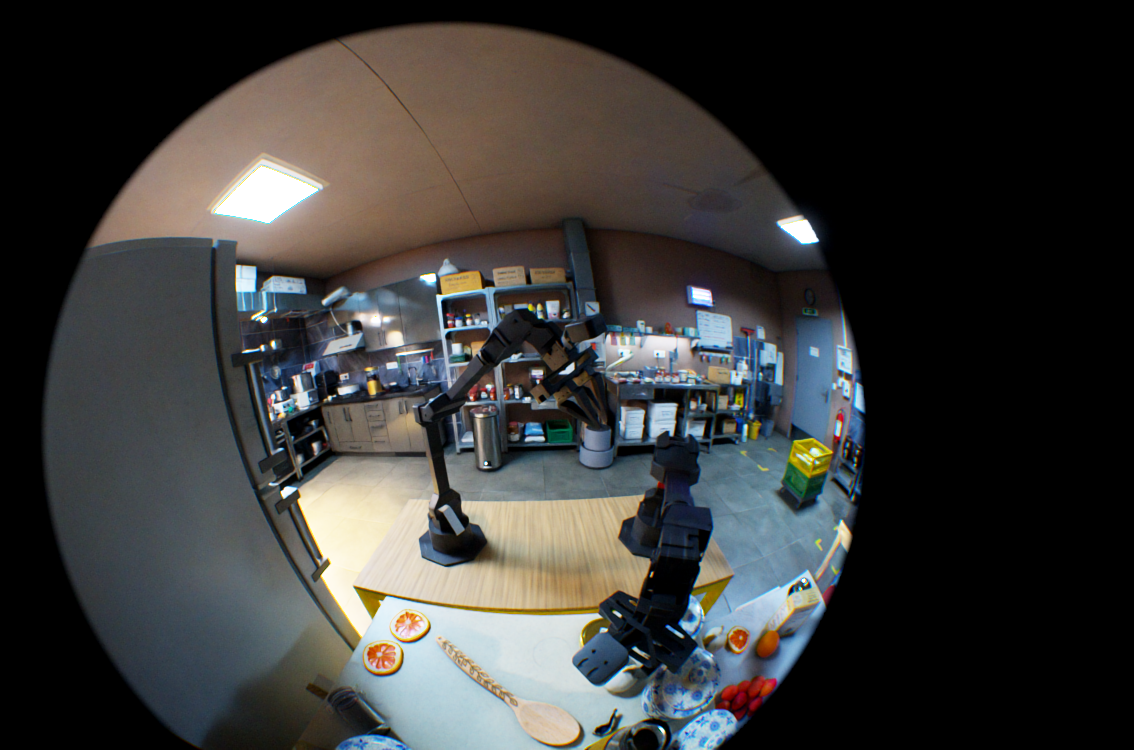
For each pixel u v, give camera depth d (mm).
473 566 701
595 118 580
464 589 625
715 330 2315
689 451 373
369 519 2334
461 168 1364
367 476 3204
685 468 344
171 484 262
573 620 366
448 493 751
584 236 2310
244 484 420
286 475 3026
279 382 3512
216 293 327
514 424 3246
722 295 2085
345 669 310
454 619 416
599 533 725
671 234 1999
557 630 355
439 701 259
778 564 659
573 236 2350
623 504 827
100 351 112
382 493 2773
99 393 122
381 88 432
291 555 516
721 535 1232
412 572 702
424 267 3207
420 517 962
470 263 3049
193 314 287
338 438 3786
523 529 822
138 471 200
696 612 216
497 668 308
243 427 425
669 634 174
